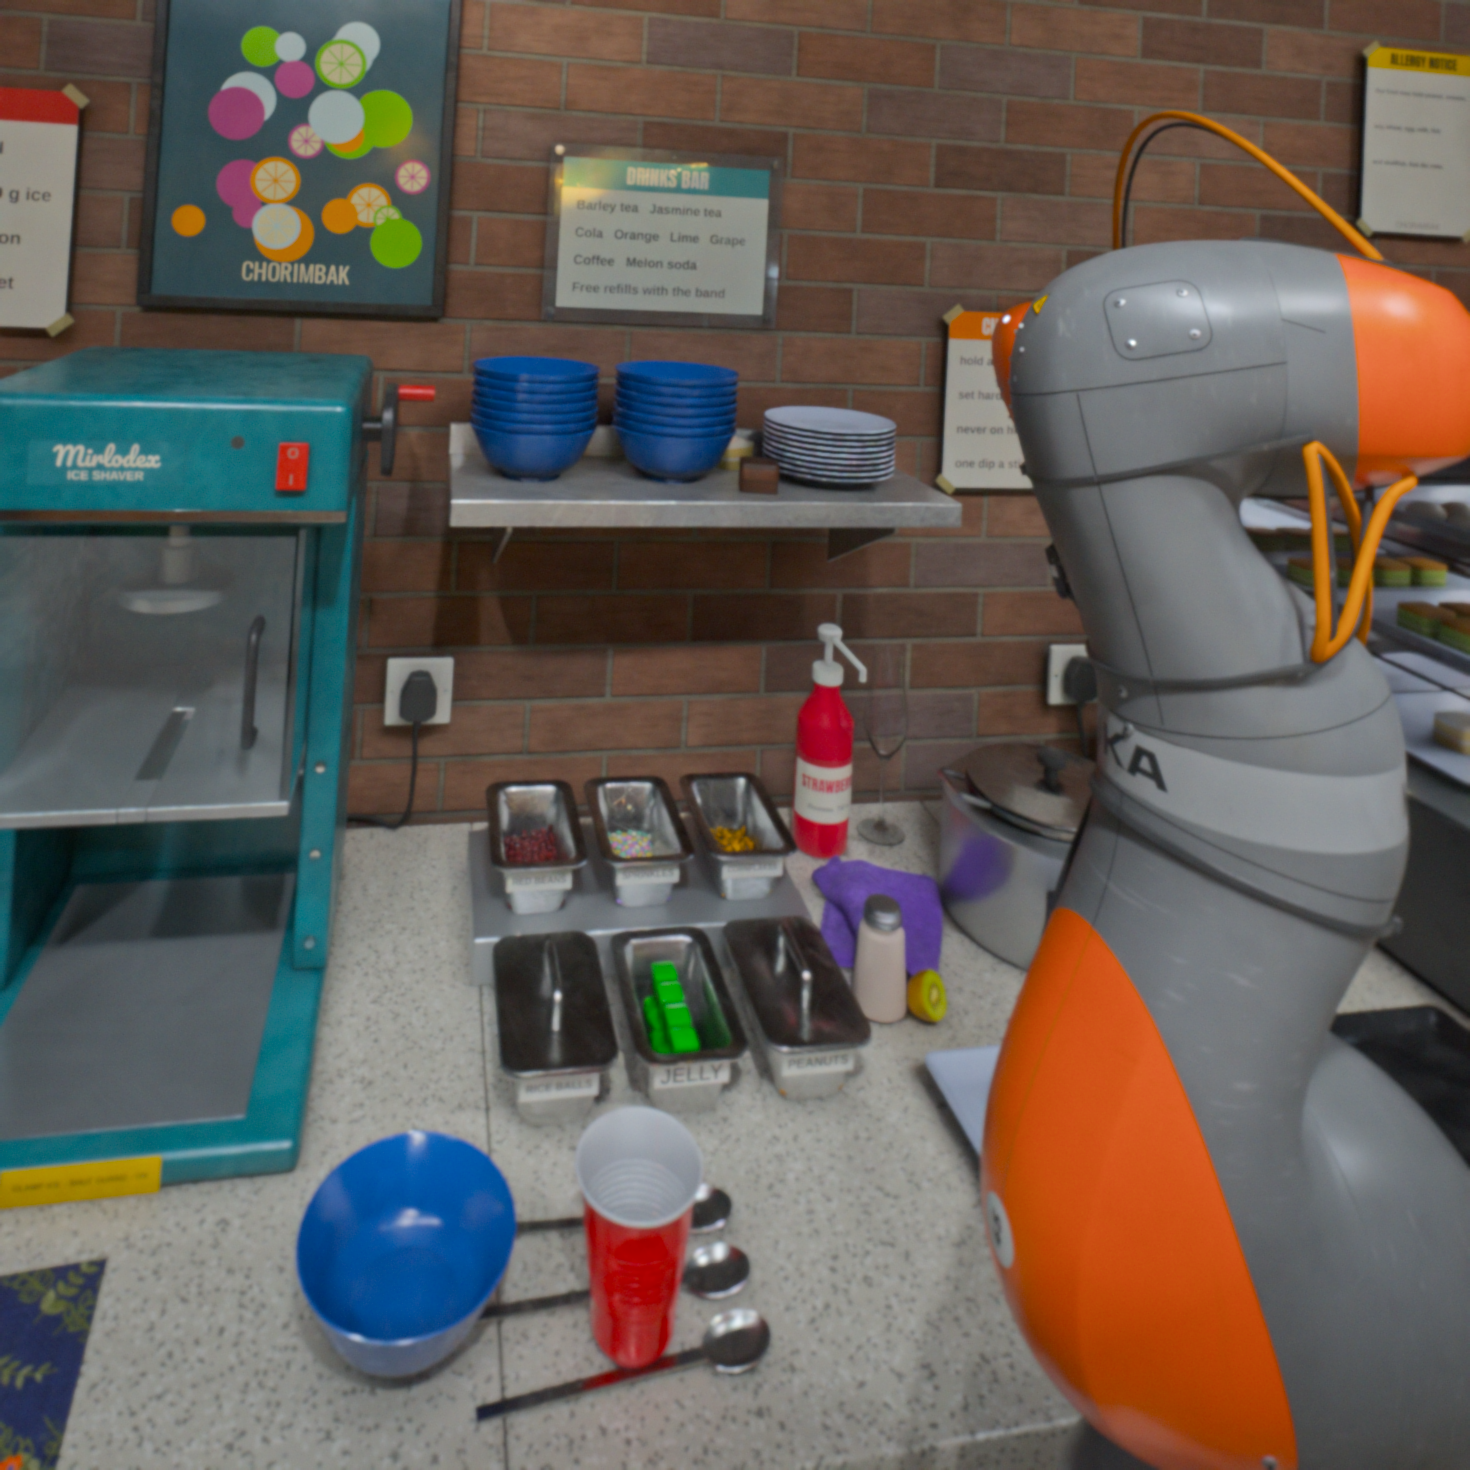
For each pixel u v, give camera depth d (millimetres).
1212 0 1618
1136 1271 441
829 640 1360
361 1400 697
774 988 1011
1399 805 475
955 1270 808
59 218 1288
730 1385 718
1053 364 532
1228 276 510
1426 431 479
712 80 1469
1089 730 1562
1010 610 1541
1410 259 1677
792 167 1489
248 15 1350
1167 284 516
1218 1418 427
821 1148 909
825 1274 799
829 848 1330
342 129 1369
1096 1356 444
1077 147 1572
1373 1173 457
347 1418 686
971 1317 773
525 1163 879
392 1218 803
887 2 1519
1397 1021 1082
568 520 1161
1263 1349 425
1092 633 541
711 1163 889
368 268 1373
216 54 1342
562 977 1010
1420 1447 425
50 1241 791
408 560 1384
